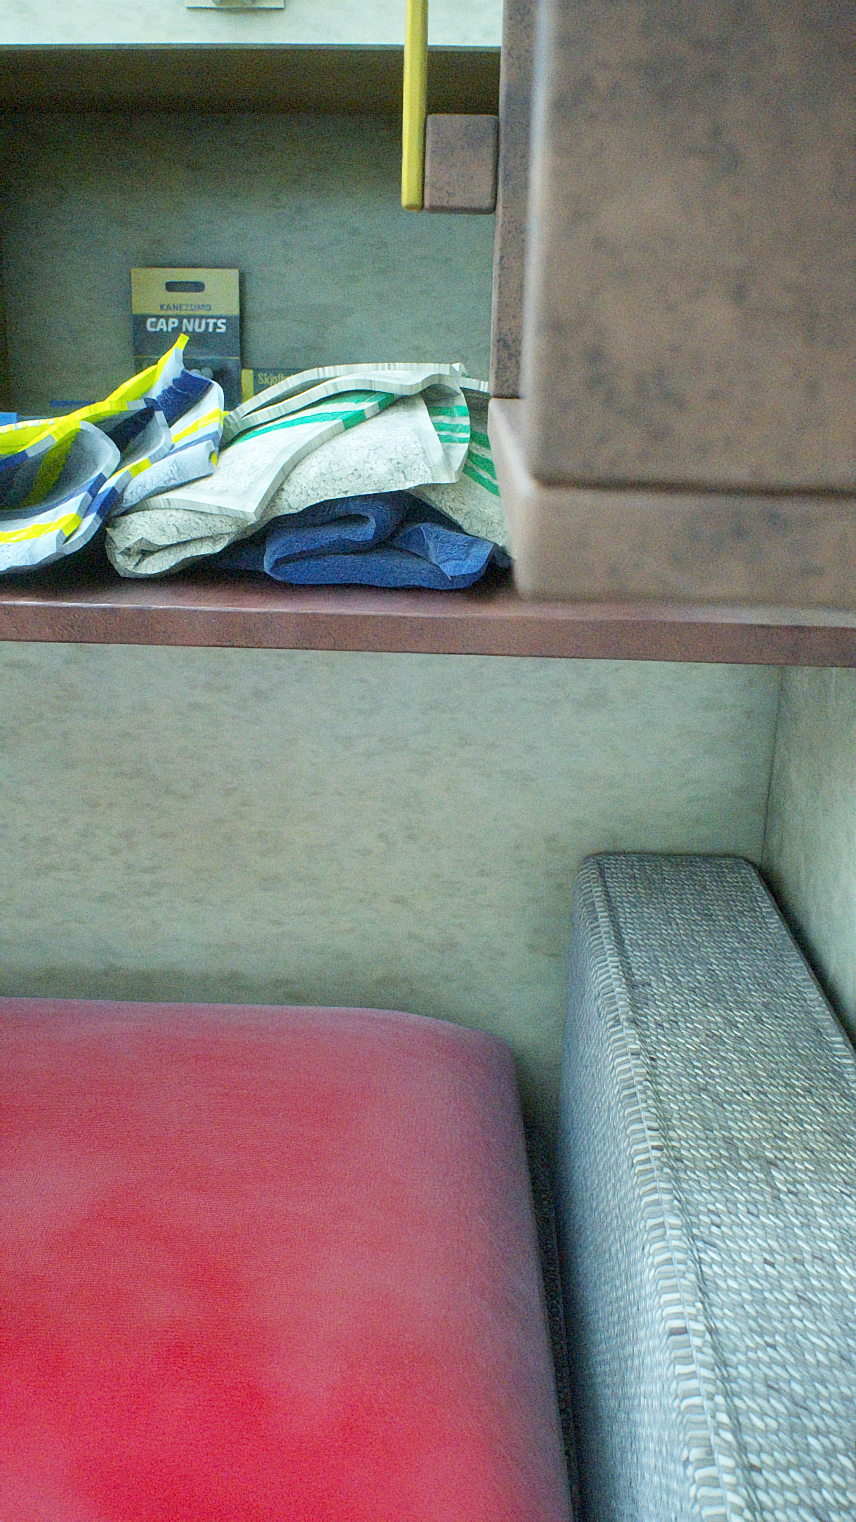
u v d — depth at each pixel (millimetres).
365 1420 394
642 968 549
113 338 962
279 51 713
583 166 121
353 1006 728
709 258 123
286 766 686
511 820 690
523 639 426
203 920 716
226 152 918
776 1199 395
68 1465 381
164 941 721
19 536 450
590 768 679
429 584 462
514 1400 427
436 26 577
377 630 427
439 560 450
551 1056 733
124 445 516
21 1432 387
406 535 472
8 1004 628
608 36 117
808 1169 410
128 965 726
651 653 425
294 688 673
